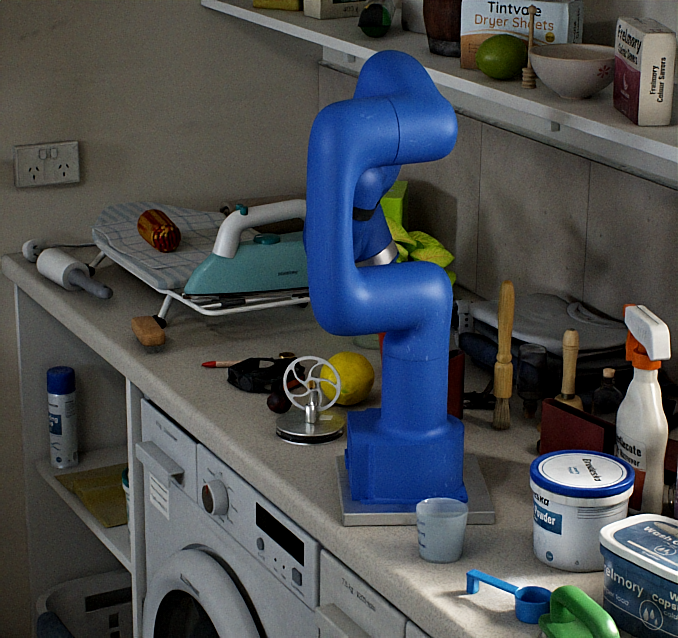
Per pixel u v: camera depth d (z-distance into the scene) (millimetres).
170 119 3278
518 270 2863
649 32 2149
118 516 3082
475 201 2951
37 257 3149
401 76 2062
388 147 2010
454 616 1903
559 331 2558
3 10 3072
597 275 2670
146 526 2812
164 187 3312
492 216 2910
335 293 2037
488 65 2443
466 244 2996
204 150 3328
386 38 2793
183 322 2840
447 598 1942
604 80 2307
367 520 2114
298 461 2303
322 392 2545
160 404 2577
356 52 2736
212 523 2559
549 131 2747
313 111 3412
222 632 2457
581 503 1970
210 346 2730
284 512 2324
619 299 2629
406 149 2021
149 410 2714
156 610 2702
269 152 3393
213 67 3288
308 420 2386
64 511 3387
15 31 3093
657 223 2522
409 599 1967
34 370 3274
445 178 3027
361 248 2231
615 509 1988
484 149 2903
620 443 2153
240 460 2340
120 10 3171
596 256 2666
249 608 2504
